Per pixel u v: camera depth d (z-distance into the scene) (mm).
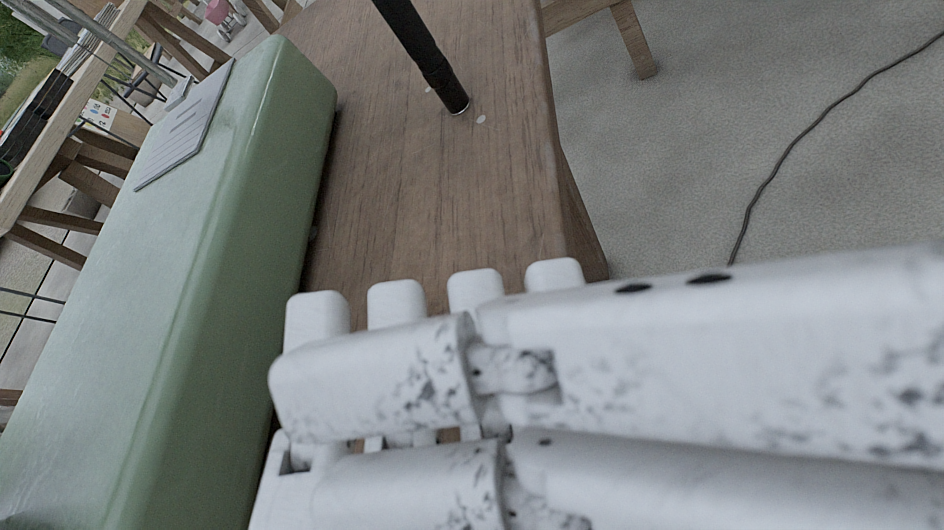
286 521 64
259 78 214
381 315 84
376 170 225
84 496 134
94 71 1020
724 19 968
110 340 175
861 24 800
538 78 187
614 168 964
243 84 220
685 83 954
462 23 239
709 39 968
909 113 700
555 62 1215
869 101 739
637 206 895
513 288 148
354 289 195
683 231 822
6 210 825
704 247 789
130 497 127
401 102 240
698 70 950
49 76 983
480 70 211
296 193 216
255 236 187
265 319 183
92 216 3390
